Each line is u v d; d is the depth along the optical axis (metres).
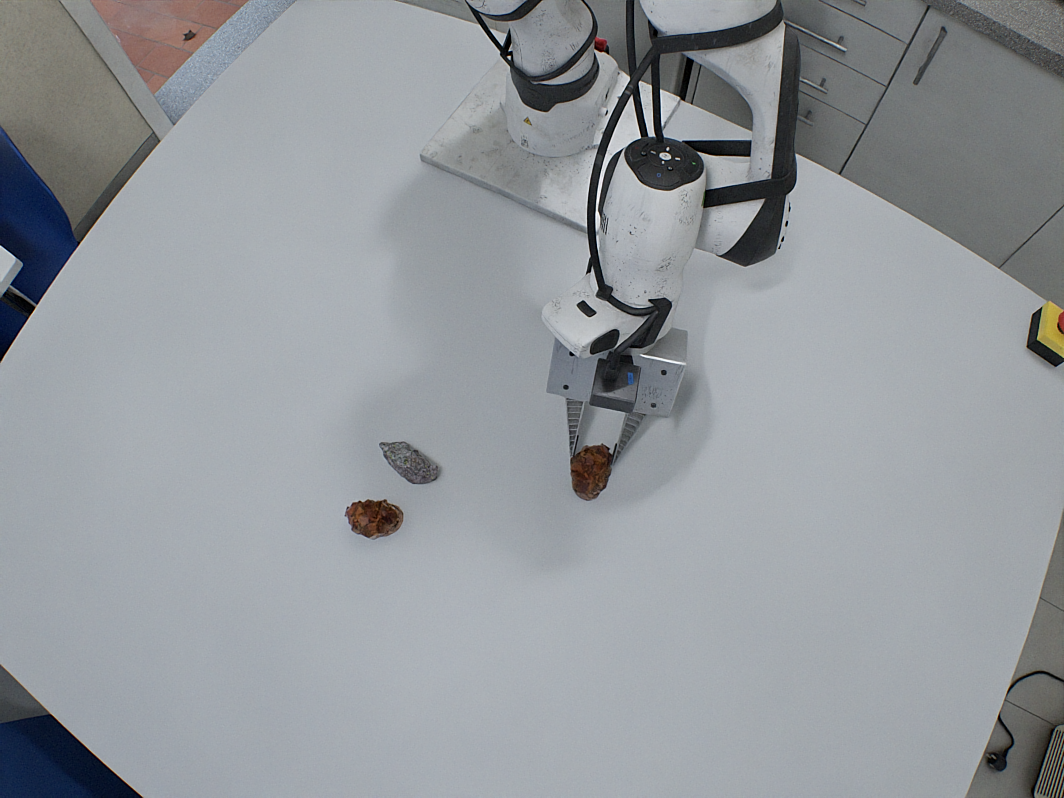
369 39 1.107
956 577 0.796
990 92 1.162
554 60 0.815
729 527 0.828
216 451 0.867
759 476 0.848
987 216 1.460
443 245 0.961
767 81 0.497
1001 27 0.991
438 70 1.075
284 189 1.001
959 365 0.893
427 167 1.006
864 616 0.786
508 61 0.854
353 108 1.051
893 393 0.881
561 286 0.937
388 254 0.958
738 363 0.898
